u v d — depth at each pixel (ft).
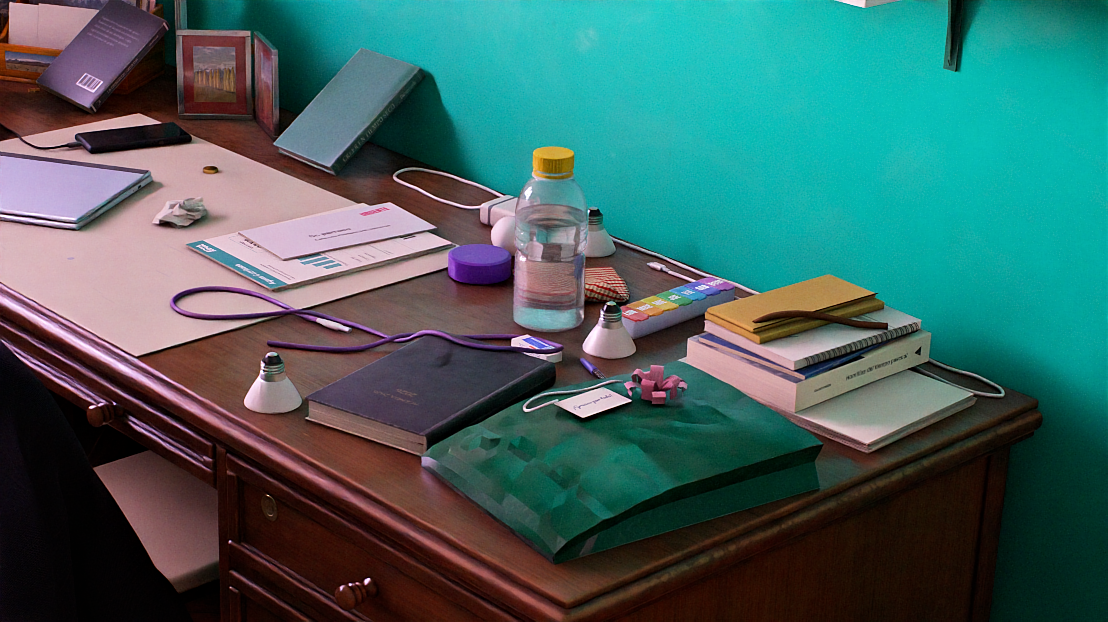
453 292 9.044
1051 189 8.064
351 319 8.734
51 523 7.894
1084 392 8.164
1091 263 8.008
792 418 7.944
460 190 10.264
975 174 8.305
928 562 8.161
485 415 7.815
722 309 8.214
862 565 7.863
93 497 7.964
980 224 8.342
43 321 8.695
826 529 7.641
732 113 9.165
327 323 8.617
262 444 7.710
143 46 11.289
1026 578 8.574
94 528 8.001
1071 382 8.198
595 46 9.686
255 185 10.203
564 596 6.706
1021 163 8.136
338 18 11.024
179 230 9.601
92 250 9.335
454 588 7.081
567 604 6.684
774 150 9.038
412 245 9.467
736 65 9.086
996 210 8.271
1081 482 8.270
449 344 8.289
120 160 10.482
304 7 11.214
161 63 11.866
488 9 10.160
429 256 9.401
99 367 8.404
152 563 8.326
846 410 7.956
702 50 9.209
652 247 9.713
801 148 8.925
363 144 10.464
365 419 7.681
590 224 9.495
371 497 7.322
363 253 9.355
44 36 11.701
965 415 8.061
